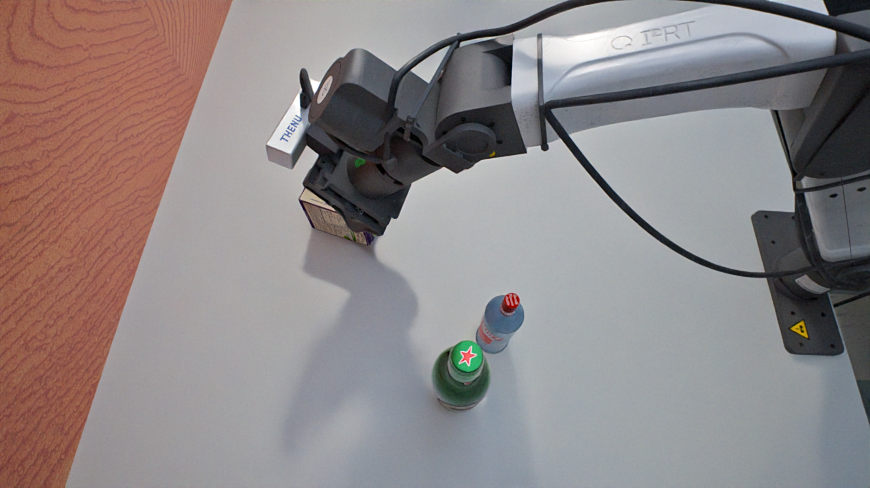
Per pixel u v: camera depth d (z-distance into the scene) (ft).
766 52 0.807
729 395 1.698
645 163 2.134
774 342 1.785
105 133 1.658
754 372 1.735
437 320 1.806
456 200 2.035
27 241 1.358
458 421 1.650
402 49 2.419
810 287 1.731
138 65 1.814
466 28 2.493
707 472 1.587
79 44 1.510
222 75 2.329
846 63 0.709
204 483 1.552
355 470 1.578
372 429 1.634
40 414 1.429
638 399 1.689
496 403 1.678
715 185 2.089
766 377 1.728
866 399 4.591
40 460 1.434
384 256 1.917
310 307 1.821
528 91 0.957
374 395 1.684
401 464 1.588
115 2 1.663
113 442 1.601
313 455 1.596
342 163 1.432
